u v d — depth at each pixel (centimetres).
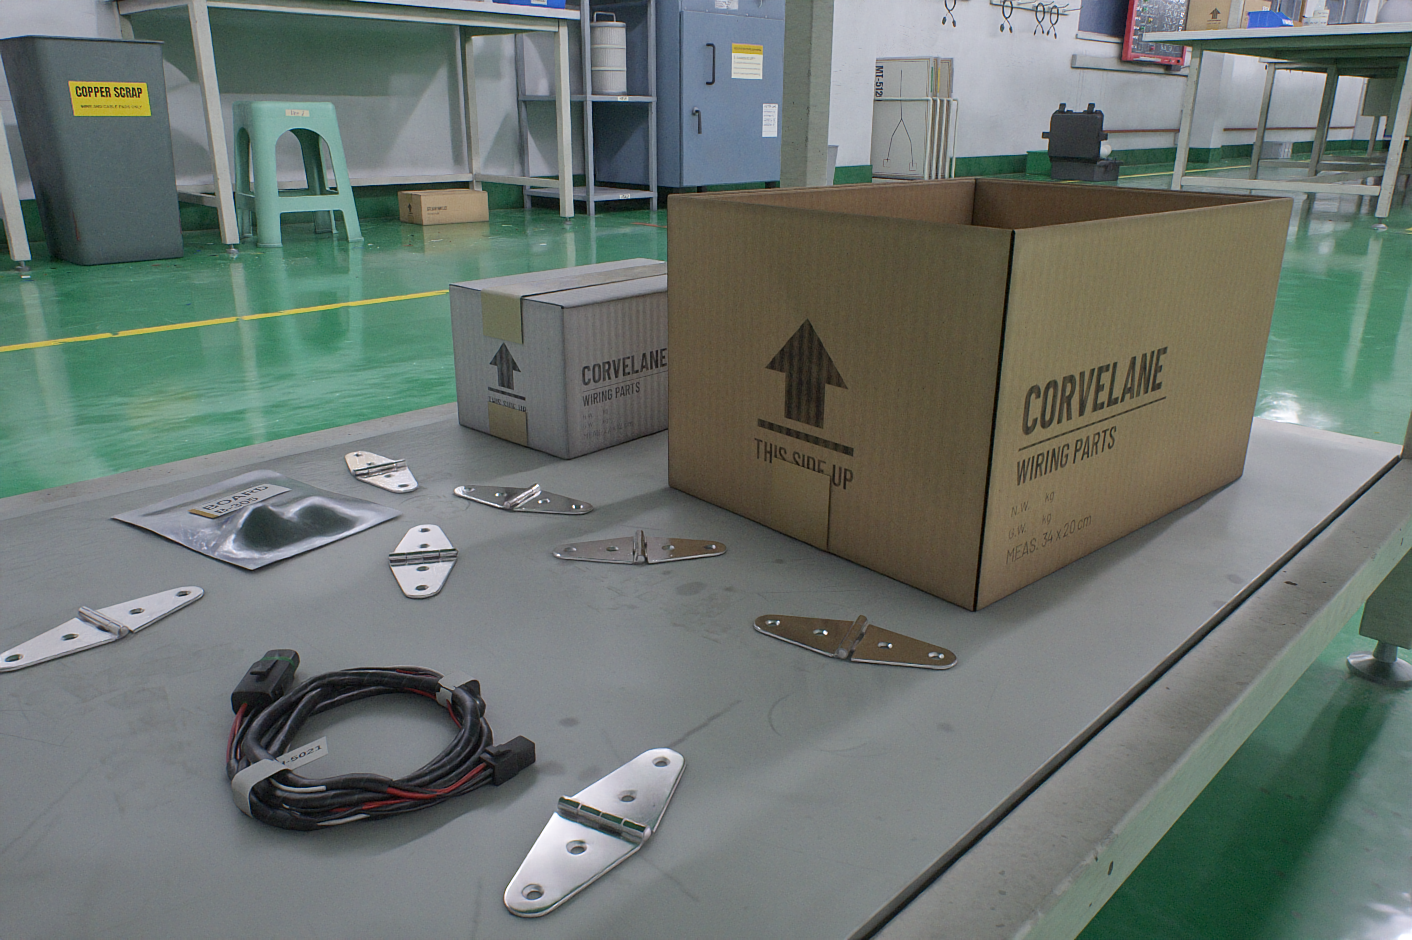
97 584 57.9
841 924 34.3
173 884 35.7
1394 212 512.9
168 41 368.3
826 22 113.7
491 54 460.4
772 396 63.5
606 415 80.7
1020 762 42.9
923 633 53.4
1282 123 1217.6
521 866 36.4
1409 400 174.1
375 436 84.2
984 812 39.8
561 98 405.0
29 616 54.2
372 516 67.0
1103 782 42.0
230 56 384.0
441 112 449.8
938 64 610.2
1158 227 58.3
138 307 241.8
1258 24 452.2
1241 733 49.7
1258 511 70.3
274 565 60.5
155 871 36.3
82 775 41.4
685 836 38.3
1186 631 53.9
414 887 35.7
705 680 48.8
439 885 35.8
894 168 642.9
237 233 329.4
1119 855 40.0
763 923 34.3
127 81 296.3
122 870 36.3
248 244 352.1
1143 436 63.8
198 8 306.4
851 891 35.7
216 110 316.5
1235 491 74.0
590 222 430.5
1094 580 59.6
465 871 36.5
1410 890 63.9
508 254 334.8
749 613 55.3
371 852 37.3
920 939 33.9
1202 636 54.9
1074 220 81.7
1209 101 998.3
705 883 36.0
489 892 35.5
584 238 377.7
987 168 775.1
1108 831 39.1
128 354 196.6
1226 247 65.0
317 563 60.8
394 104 433.7
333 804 38.3
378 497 71.1
